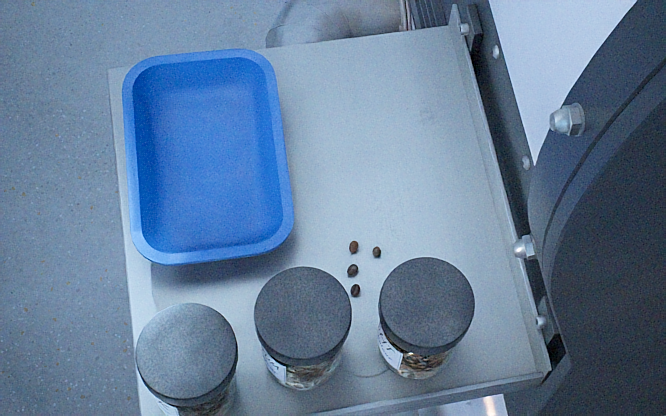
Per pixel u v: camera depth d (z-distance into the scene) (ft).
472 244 2.813
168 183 2.805
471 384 2.594
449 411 4.625
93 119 6.382
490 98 2.915
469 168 2.908
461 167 2.908
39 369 5.718
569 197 1.591
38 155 6.251
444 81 3.020
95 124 6.369
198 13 6.765
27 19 6.637
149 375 2.301
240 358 2.629
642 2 1.363
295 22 5.417
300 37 5.373
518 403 3.083
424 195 2.862
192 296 2.686
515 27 1.901
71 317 5.855
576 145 1.543
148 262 2.714
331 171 2.868
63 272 5.960
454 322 2.412
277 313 2.385
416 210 2.841
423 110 2.974
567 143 1.575
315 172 2.863
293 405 2.590
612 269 1.847
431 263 2.469
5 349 5.748
